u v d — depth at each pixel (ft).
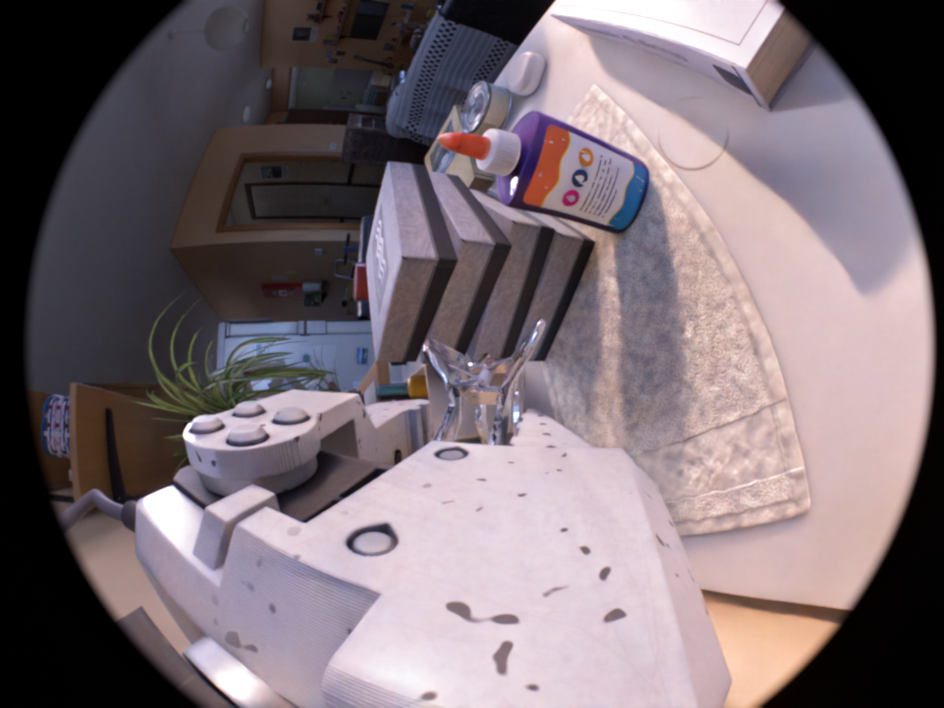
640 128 0.655
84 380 2.947
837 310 0.304
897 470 0.176
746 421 0.473
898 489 0.168
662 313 0.668
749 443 0.461
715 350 0.546
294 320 15.478
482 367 0.378
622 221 0.704
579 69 0.797
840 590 0.203
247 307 12.666
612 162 0.591
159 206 5.561
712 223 0.534
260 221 14.404
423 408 0.356
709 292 0.553
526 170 0.545
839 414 0.296
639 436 0.725
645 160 0.650
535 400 1.143
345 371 4.217
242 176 10.782
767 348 0.437
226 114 8.437
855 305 0.269
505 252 0.761
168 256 6.792
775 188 0.382
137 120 3.207
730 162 0.460
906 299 0.180
